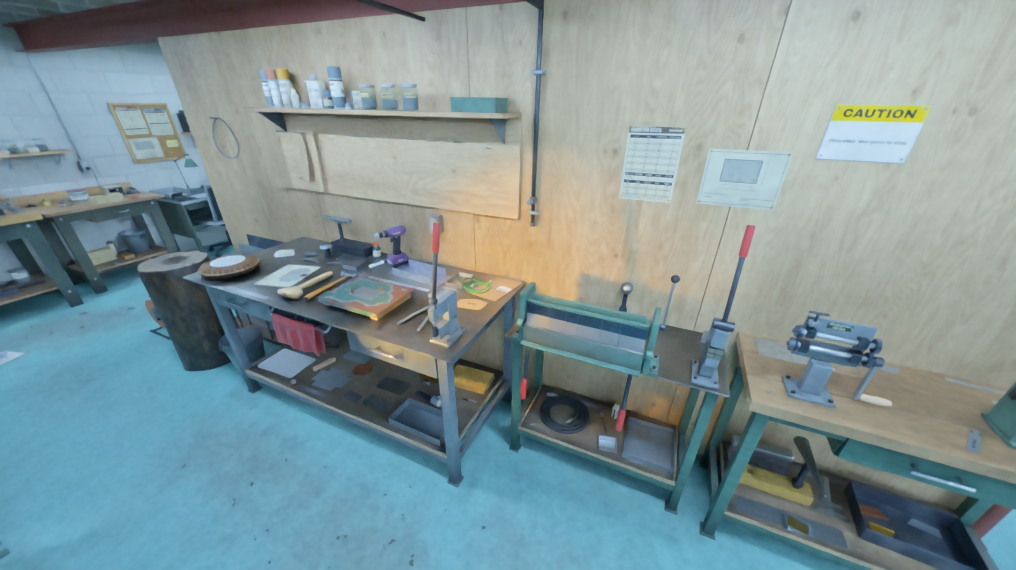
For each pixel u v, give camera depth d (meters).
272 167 2.548
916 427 1.193
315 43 1.986
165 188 4.456
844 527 1.544
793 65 1.246
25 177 3.504
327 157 2.271
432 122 1.874
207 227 4.973
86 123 3.788
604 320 1.482
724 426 1.862
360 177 2.229
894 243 1.333
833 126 1.266
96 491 1.859
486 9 1.566
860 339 1.187
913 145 1.208
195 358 2.643
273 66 2.172
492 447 2.120
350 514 1.768
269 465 2.001
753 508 1.612
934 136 1.179
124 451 2.071
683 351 1.631
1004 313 1.289
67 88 3.627
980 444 1.135
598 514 1.780
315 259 2.327
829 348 1.257
